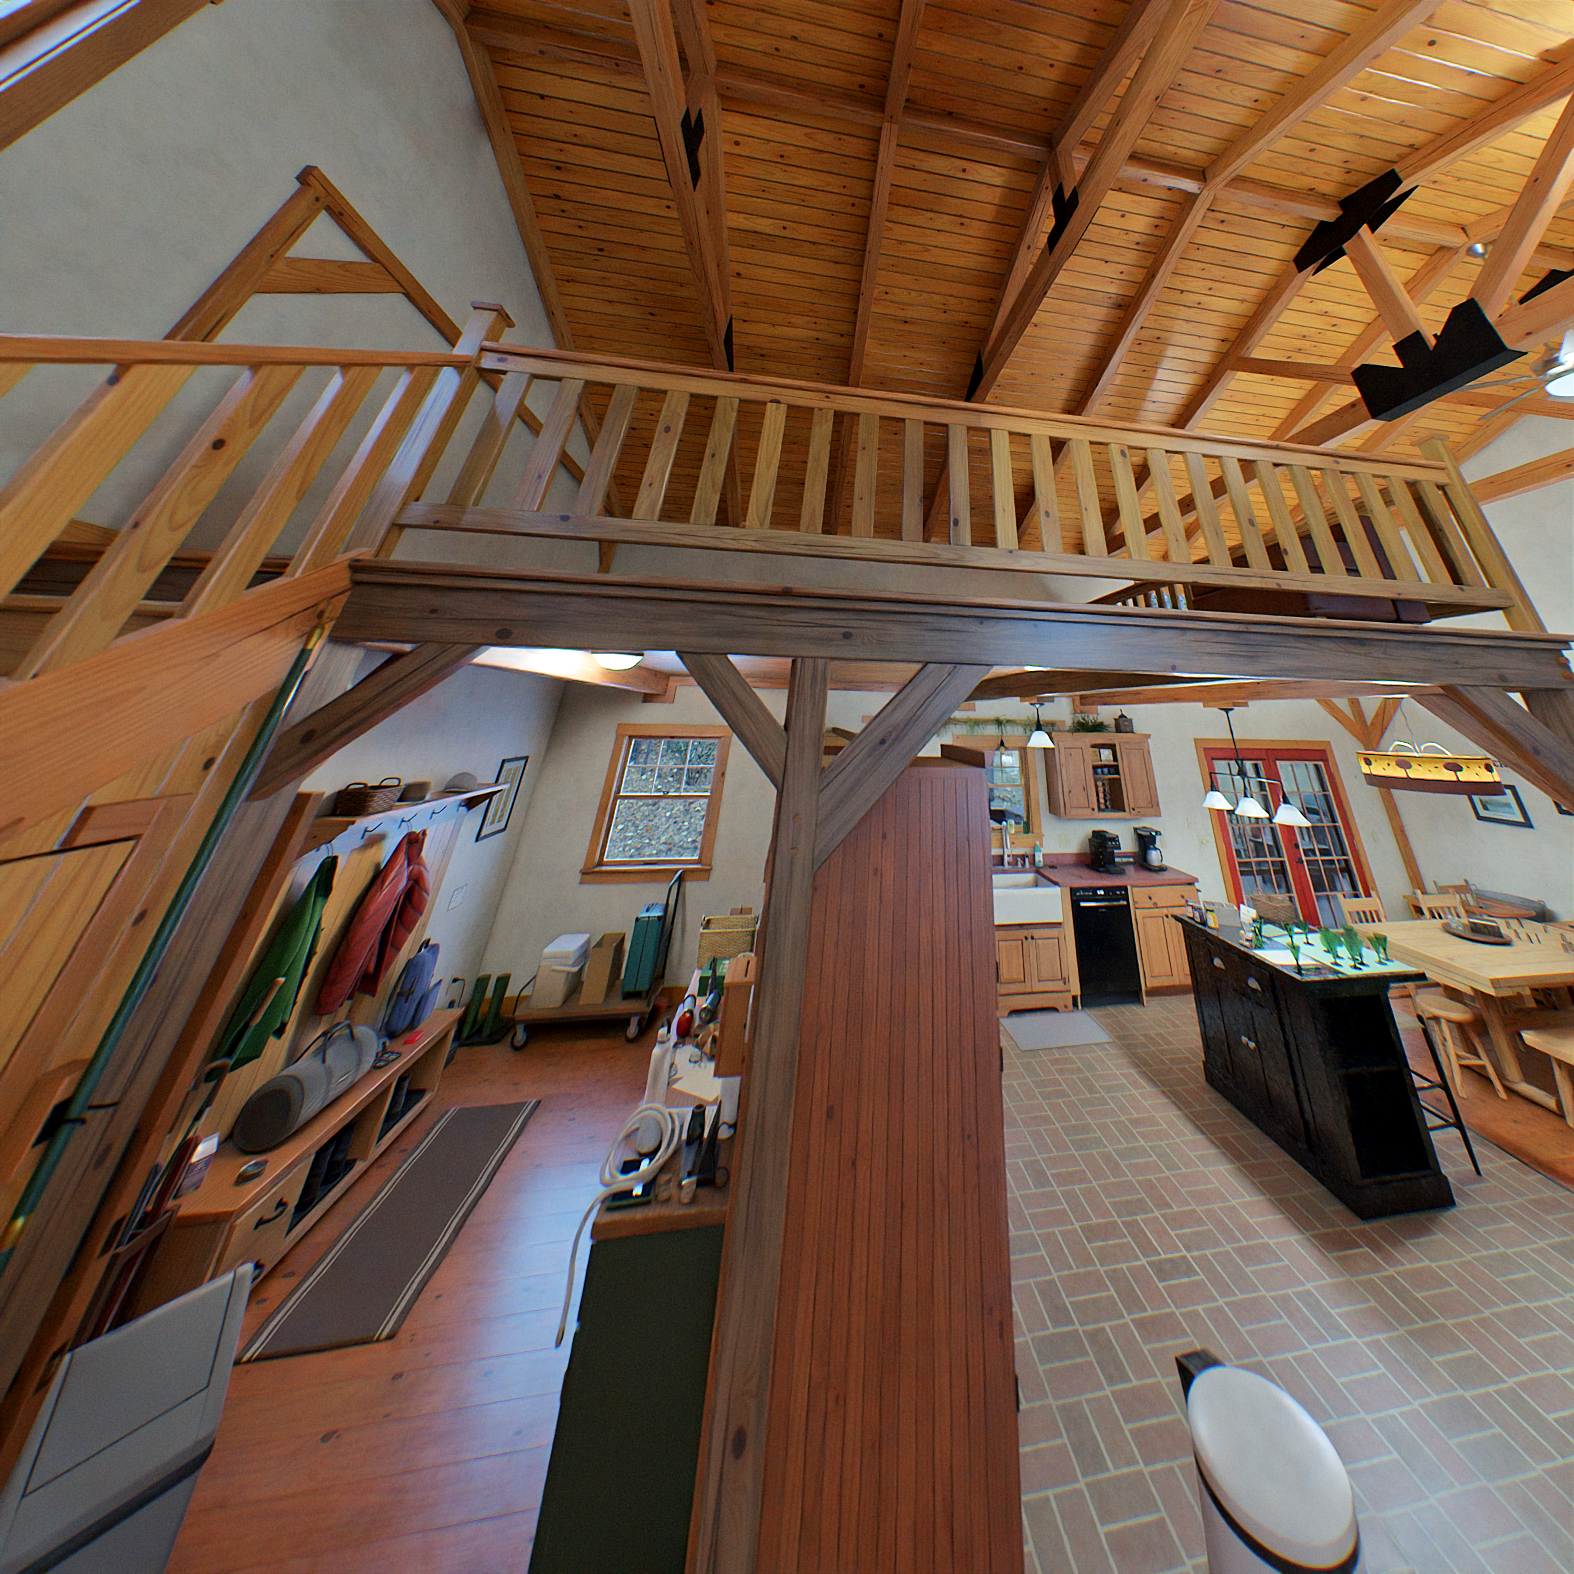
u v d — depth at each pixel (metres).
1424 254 4.408
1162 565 2.247
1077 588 6.968
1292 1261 2.425
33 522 0.948
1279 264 4.410
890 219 4.012
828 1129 1.375
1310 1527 1.132
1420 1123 2.870
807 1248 1.278
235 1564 1.503
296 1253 2.358
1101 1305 2.224
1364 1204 2.664
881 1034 1.478
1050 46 2.973
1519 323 2.863
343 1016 2.963
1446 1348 2.098
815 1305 1.241
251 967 2.407
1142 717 6.346
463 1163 2.836
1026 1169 2.889
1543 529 5.336
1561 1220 2.661
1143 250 4.277
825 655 1.795
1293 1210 2.682
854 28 2.963
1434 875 5.921
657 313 4.473
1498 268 2.992
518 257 3.827
